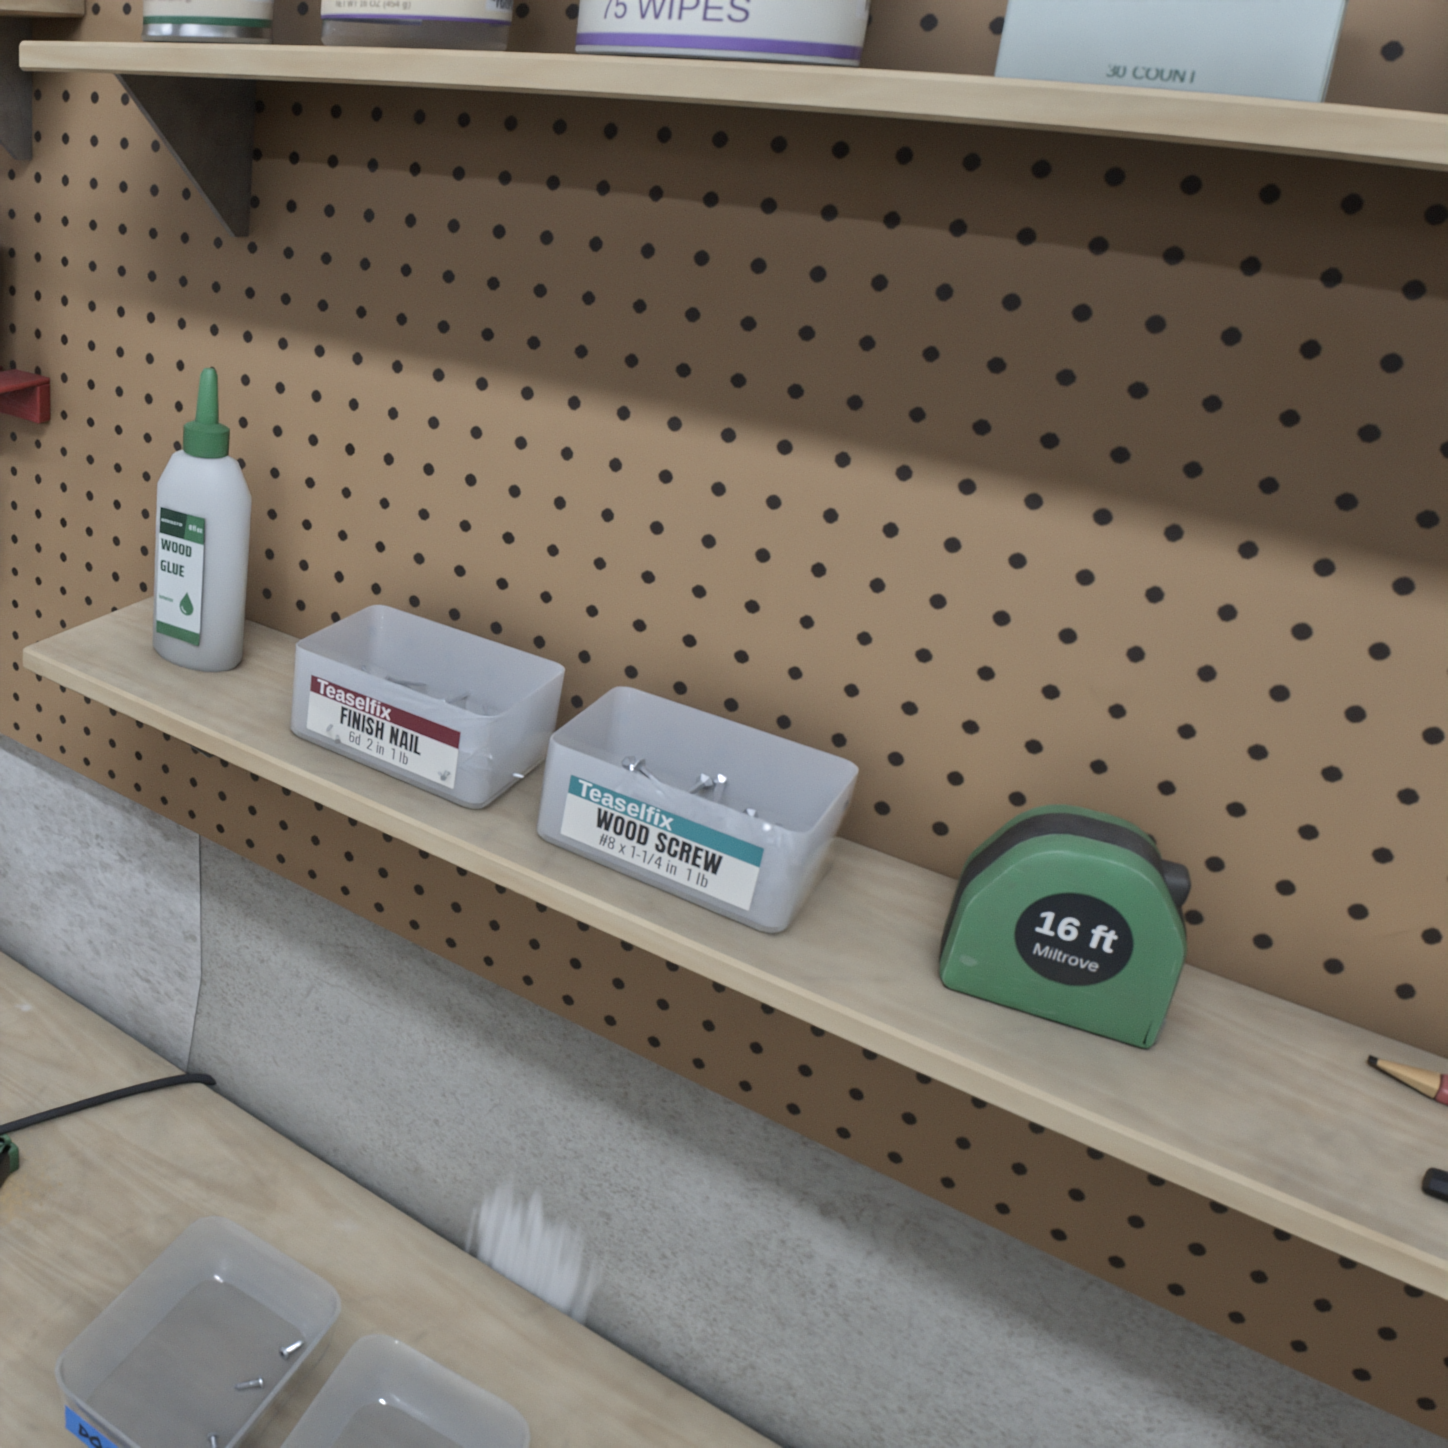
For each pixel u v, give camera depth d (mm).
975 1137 580
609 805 555
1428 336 404
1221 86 371
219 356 777
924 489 532
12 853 1094
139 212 791
